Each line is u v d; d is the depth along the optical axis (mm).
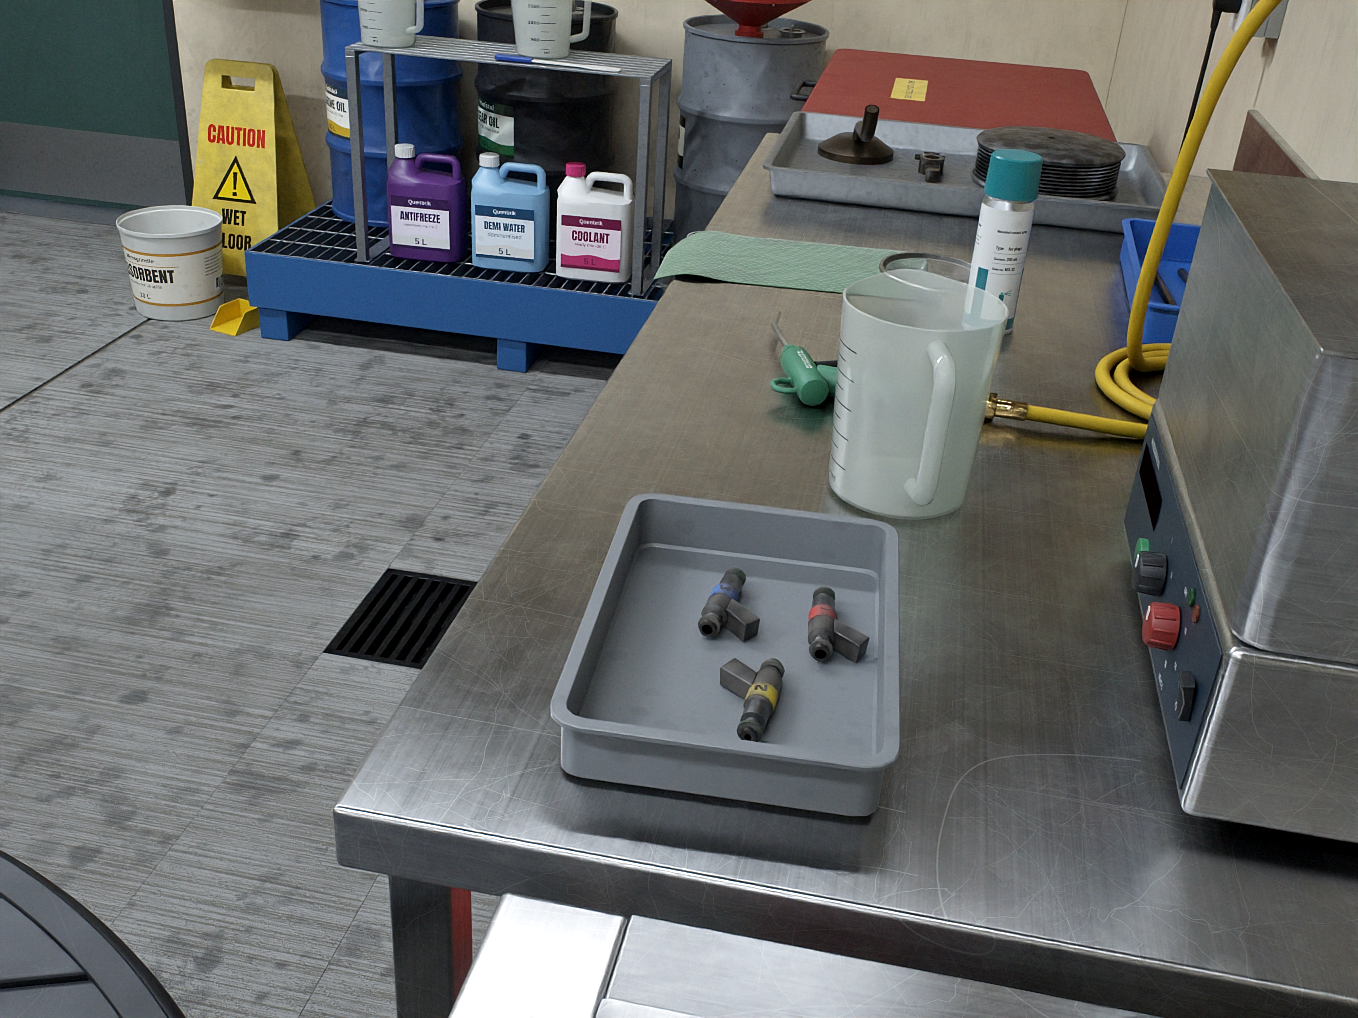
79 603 2412
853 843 665
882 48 3620
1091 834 681
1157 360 1244
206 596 2455
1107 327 1356
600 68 3097
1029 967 623
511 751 713
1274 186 799
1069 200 1639
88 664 2253
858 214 1673
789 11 3268
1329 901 648
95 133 4366
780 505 977
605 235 3327
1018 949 619
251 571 2540
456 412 3224
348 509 2773
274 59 3977
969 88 2461
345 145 3623
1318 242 696
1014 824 684
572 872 653
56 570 2505
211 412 3147
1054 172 1741
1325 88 1588
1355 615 608
